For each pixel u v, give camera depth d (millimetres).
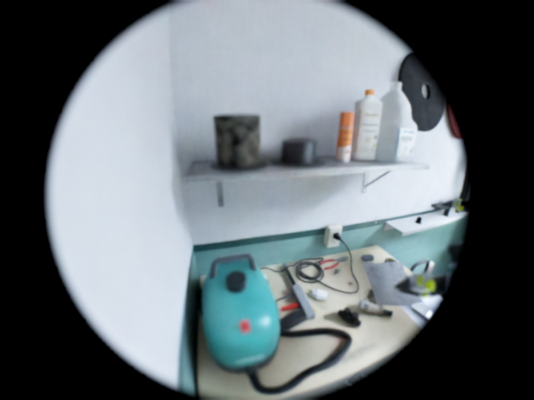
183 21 528
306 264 948
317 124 754
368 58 697
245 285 551
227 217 812
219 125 519
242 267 644
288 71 659
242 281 544
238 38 585
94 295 160
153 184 388
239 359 430
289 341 586
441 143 950
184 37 549
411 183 991
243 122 505
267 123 711
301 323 649
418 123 822
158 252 378
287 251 953
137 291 259
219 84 627
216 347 432
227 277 559
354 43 665
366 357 504
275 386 450
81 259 152
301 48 637
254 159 559
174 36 541
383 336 565
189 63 582
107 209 210
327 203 902
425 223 1000
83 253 156
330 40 645
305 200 869
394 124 749
